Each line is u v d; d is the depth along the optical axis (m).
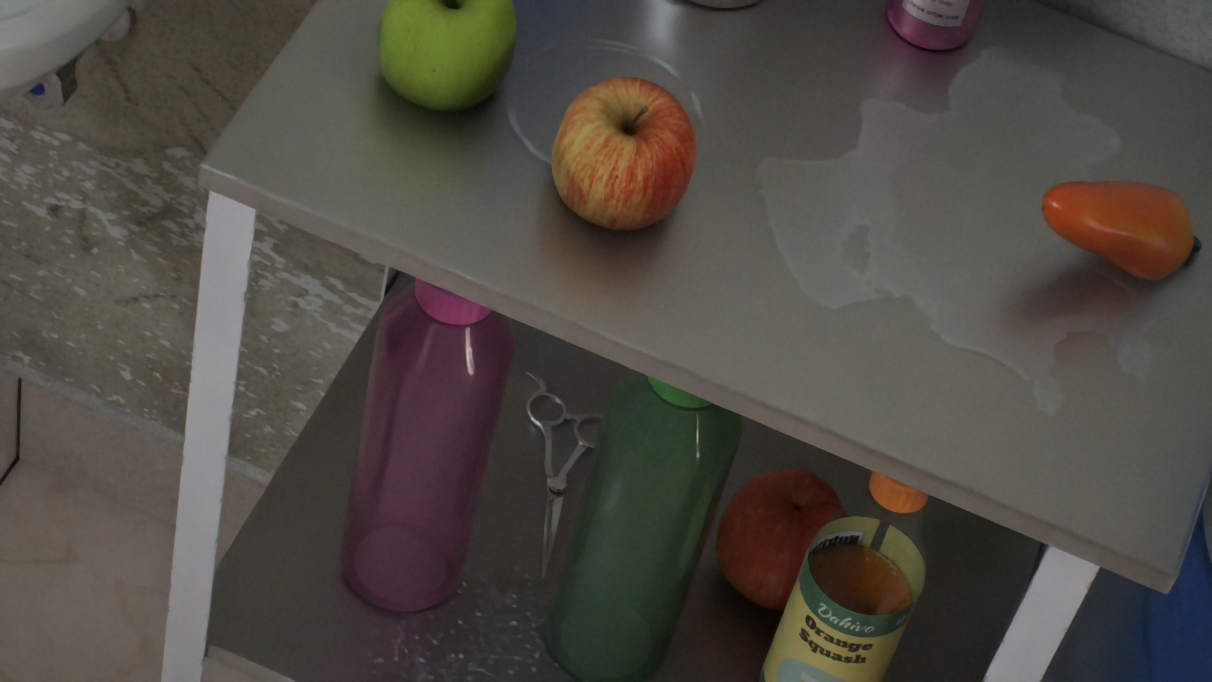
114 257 2.011
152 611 2.148
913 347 1.366
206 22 1.811
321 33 1.430
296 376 2.027
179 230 1.962
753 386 1.334
